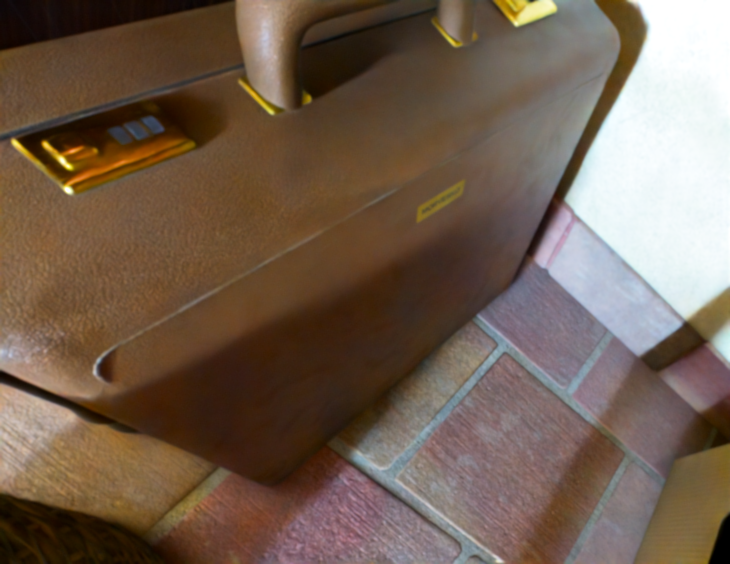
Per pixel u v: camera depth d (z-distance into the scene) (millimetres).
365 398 411
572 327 603
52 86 138
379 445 449
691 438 646
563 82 260
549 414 549
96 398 154
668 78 361
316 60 183
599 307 607
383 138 187
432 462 469
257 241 158
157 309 143
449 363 508
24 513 230
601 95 400
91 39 147
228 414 230
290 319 211
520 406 534
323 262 198
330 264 204
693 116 372
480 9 236
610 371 612
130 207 139
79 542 252
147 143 143
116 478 353
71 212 132
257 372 222
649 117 392
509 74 232
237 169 157
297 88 167
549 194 403
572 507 528
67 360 131
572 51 262
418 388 484
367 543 421
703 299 512
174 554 357
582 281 586
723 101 352
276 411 275
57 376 134
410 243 253
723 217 424
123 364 149
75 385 142
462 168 237
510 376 539
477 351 528
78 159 133
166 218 143
